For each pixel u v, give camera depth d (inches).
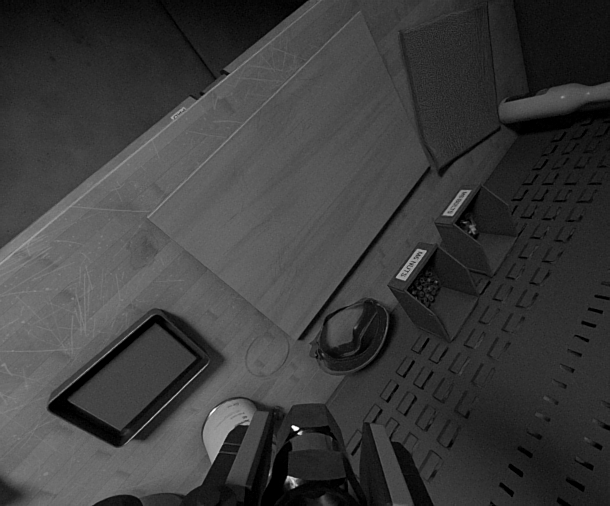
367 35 18.43
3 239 38.91
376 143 20.45
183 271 15.64
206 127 14.96
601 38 25.11
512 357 18.16
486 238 24.65
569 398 15.45
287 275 18.50
